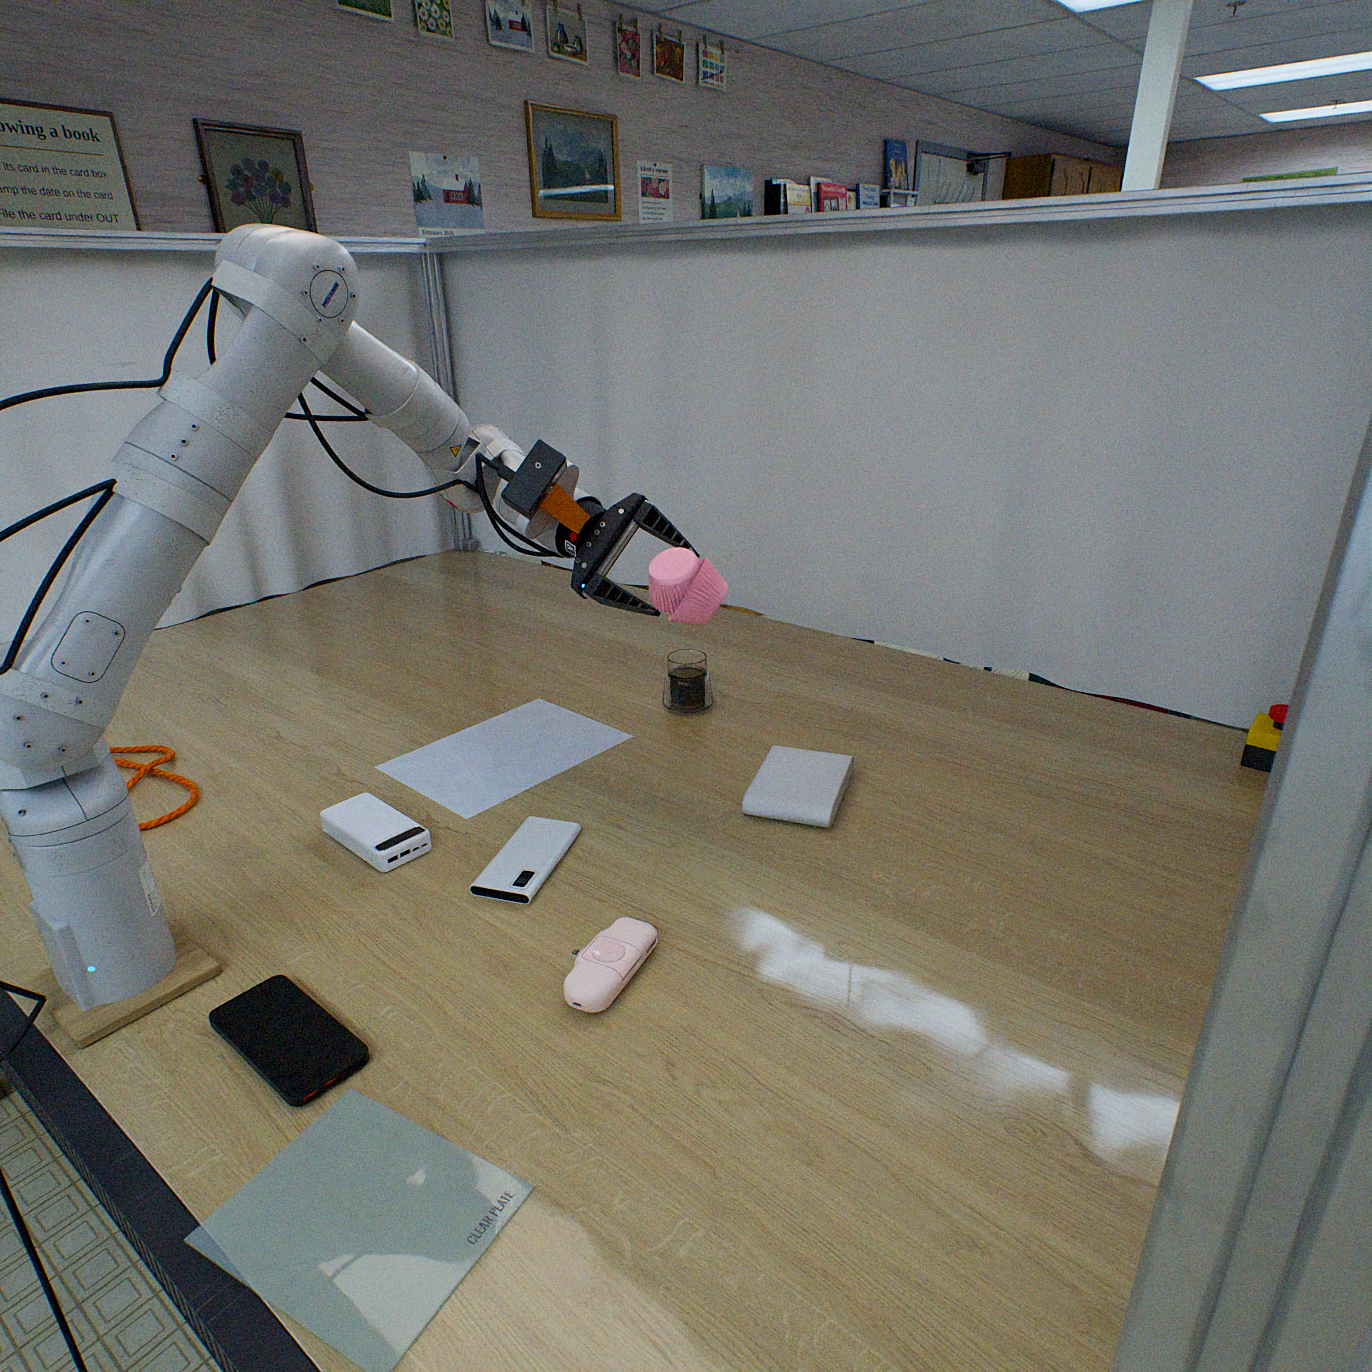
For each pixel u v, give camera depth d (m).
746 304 1.638
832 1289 0.612
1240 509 1.265
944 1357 0.573
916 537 1.580
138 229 2.396
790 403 1.647
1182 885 1.006
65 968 0.827
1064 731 1.348
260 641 1.748
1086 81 5.025
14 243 1.479
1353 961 0.128
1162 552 1.345
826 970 0.894
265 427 0.803
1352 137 6.904
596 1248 0.641
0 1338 1.376
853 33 3.902
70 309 1.595
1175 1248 0.153
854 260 1.481
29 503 1.610
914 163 5.337
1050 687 1.491
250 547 1.945
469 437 1.069
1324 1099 0.136
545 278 1.909
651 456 1.900
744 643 1.693
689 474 1.837
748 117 4.131
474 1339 0.588
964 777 1.231
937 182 5.590
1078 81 5.018
